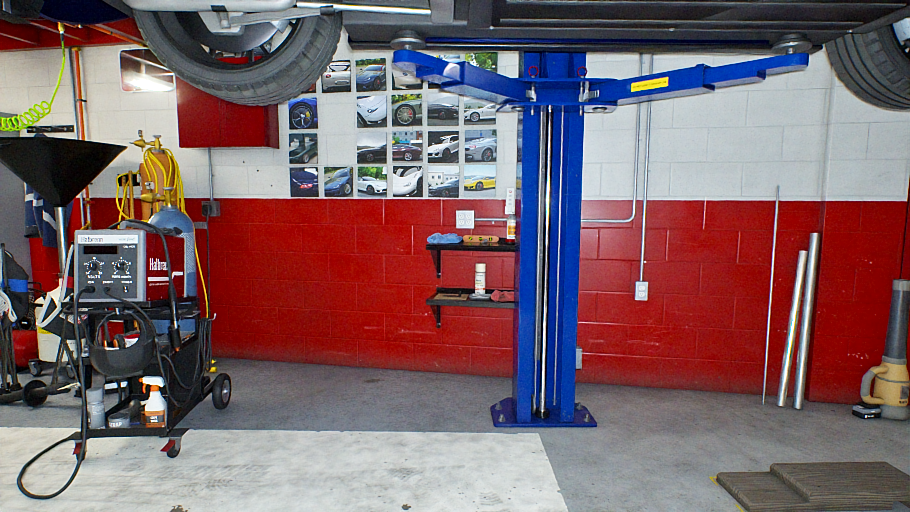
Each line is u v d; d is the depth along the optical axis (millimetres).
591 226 3307
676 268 3236
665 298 3269
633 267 3285
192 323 2871
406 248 3558
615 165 3238
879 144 2902
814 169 3030
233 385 3347
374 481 2214
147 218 3515
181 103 3553
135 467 2320
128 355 2068
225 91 1829
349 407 3001
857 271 2992
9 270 3181
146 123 3835
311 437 2620
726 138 3101
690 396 3194
